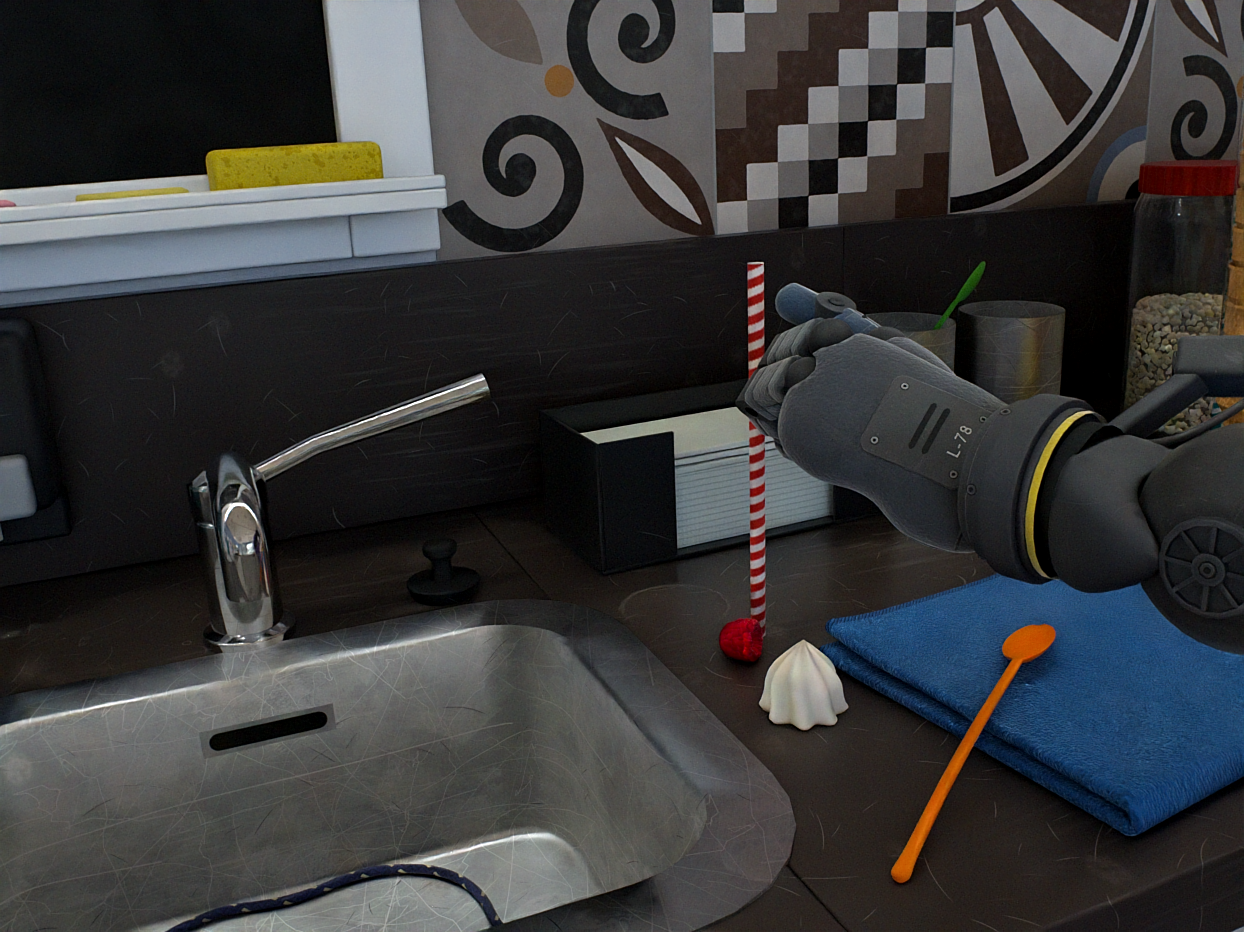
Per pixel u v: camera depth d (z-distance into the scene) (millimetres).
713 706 538
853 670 553
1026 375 842
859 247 898
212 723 584
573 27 785
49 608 686
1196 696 499
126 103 683
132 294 706
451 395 639
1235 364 393
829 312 464
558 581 691
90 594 705
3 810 552
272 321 742
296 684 596
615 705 547
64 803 565
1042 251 970
